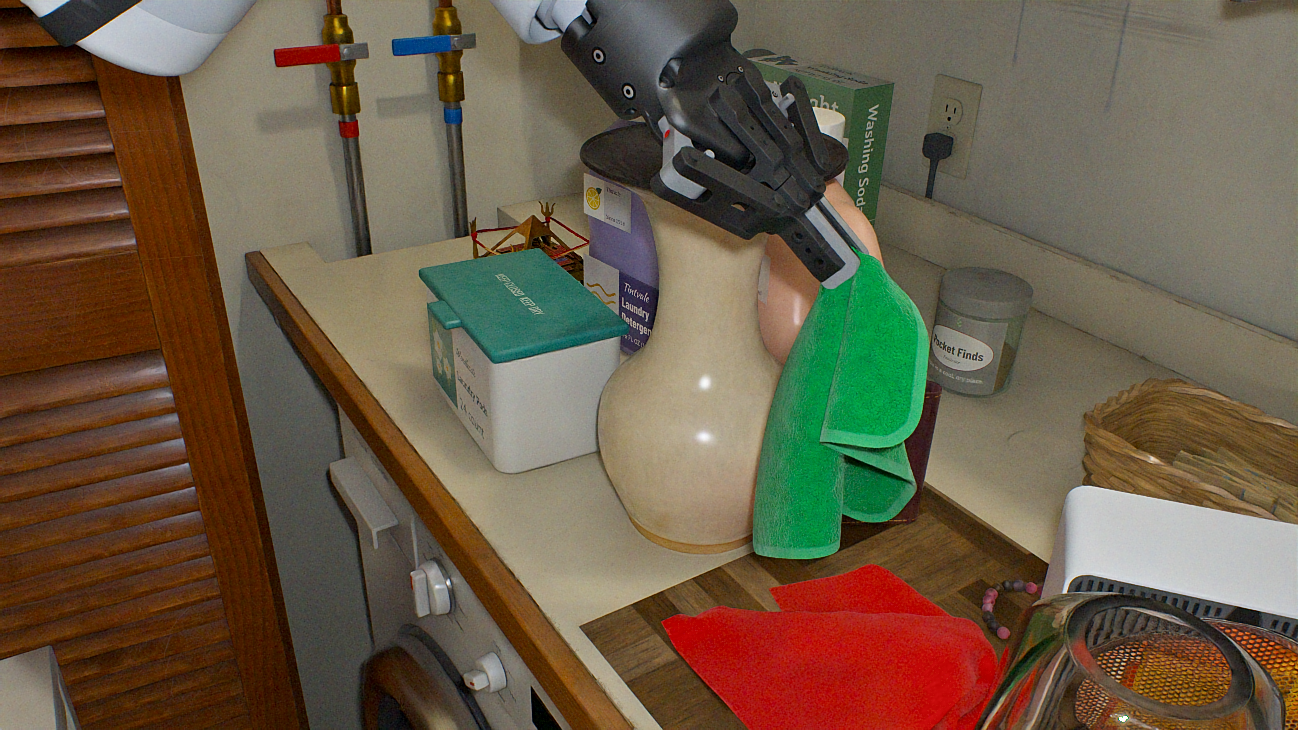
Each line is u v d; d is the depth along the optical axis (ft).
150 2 1.298
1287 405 2.944
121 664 3.530
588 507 2.498
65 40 1.310
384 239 4.181
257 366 4.106
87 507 3.219
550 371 2.507
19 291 2.839
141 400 3.173
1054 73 3.500
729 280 2.088
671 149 1.446
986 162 3.837
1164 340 3.221
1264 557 1.566
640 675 2.005
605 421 2.273
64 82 2.673
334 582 4.779
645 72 1.460
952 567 2.328
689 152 1.408
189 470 3.351
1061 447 2.807
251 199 3.810
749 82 1.544
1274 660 1.525
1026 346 3.355
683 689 1.976
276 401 4.218
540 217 4.305
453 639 2.956
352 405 2.950
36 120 2.682
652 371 2.217
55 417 3.072
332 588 4.787
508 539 2.378
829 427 1.553
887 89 3.405
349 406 2.987
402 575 3.307
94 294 2.935
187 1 1.320
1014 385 3.115
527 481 2.588
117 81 2.721
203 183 3.690
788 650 2.062
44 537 3.206
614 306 3.162
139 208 2.888
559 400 2.561
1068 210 3.587
